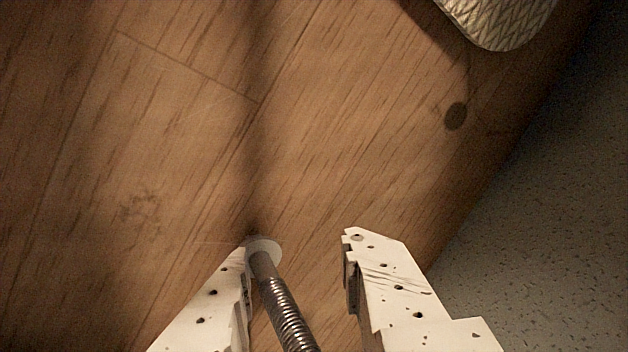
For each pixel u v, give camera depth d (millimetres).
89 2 72
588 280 119
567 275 125
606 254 117
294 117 105
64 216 89
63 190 86
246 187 108
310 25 95
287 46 95
